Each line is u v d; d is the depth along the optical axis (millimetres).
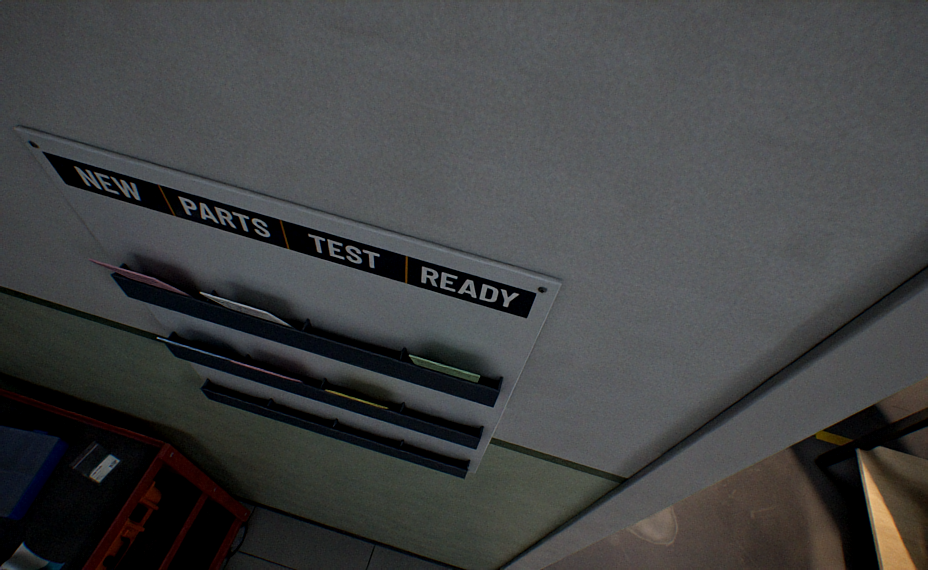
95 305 648
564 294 376
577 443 590
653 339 391
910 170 234
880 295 298
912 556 1676
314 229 384
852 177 245
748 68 218
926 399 2357
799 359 359
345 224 370
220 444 1115
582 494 731
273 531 1705
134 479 1022
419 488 955
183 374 781
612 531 801
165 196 402
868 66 205
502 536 1099
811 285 306
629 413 497
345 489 1141
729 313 345
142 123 350
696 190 274
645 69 231
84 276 585
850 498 2023
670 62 225
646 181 278
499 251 357
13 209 500
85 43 306
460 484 859
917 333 298
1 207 504
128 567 1180
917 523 1746
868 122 222
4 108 377
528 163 290
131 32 290
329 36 260
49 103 359
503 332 430
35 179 445
